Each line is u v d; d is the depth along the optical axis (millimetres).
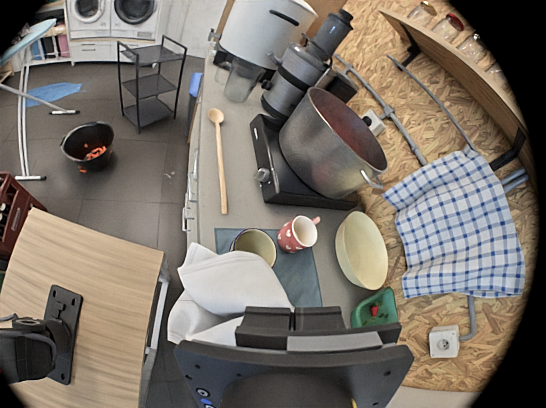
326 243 480
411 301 419
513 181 153
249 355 59
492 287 185
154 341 775
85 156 1086
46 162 921
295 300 373
